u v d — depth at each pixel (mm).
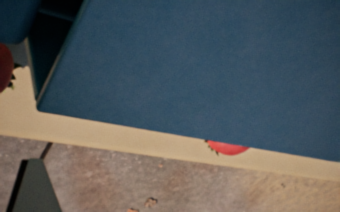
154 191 1561
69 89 108
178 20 104
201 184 1610
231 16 108
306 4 112
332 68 129
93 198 1495
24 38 114
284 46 119
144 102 118
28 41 124
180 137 272
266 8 109
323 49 123
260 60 119
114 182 1472
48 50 124
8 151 1262
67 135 246
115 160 1406
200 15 105
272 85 127
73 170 1383
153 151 274
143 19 102
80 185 1436
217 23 108
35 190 126
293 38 118
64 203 1471
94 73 107
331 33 120
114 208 1560
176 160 1487
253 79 123
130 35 103
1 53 185
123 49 105
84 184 1438
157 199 1595
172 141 272
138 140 264
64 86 107
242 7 107
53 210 119
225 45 113
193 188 1612
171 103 121
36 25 130
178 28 106
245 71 120
